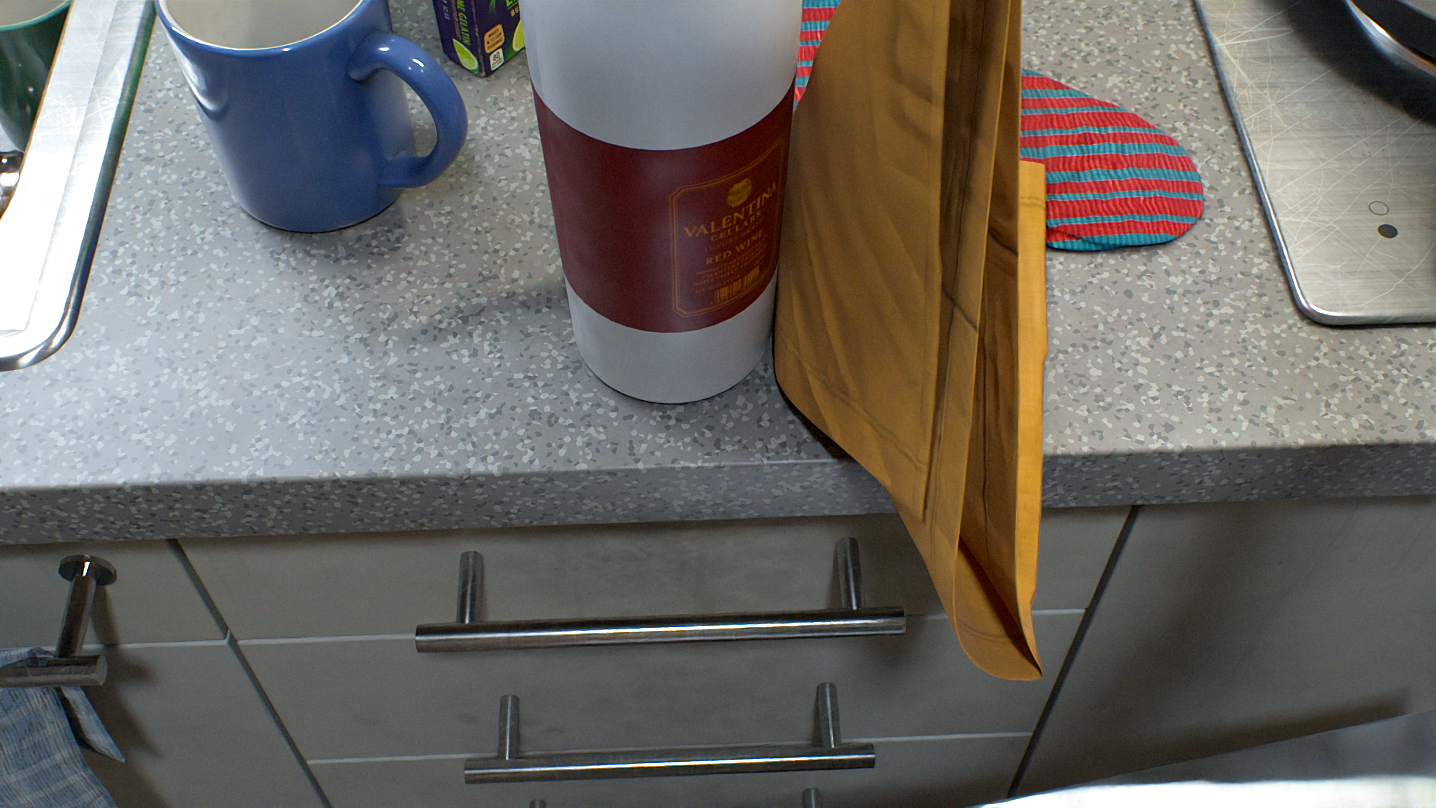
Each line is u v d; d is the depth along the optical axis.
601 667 0.732
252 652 0.703
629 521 0.559
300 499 0.537
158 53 0.652
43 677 0.599
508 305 0.572
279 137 0.545
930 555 0.468
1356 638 0.741
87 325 0.566
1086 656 0.744
